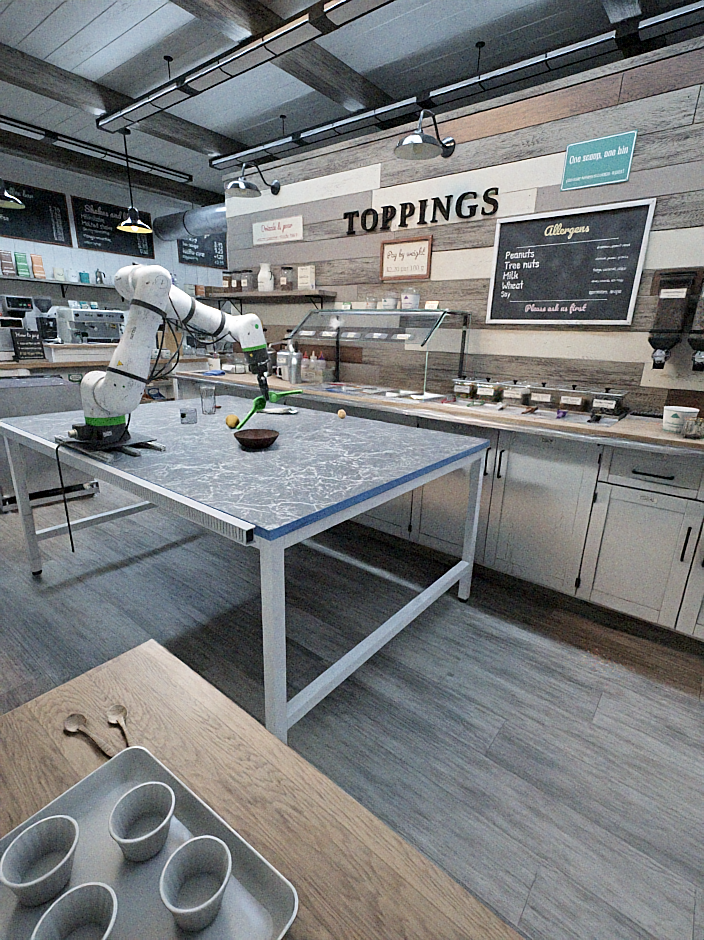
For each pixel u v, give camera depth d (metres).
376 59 3.144
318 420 2.397
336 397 2.785
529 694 1.716
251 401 2.942
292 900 0.305
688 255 2.094
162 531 2.968
